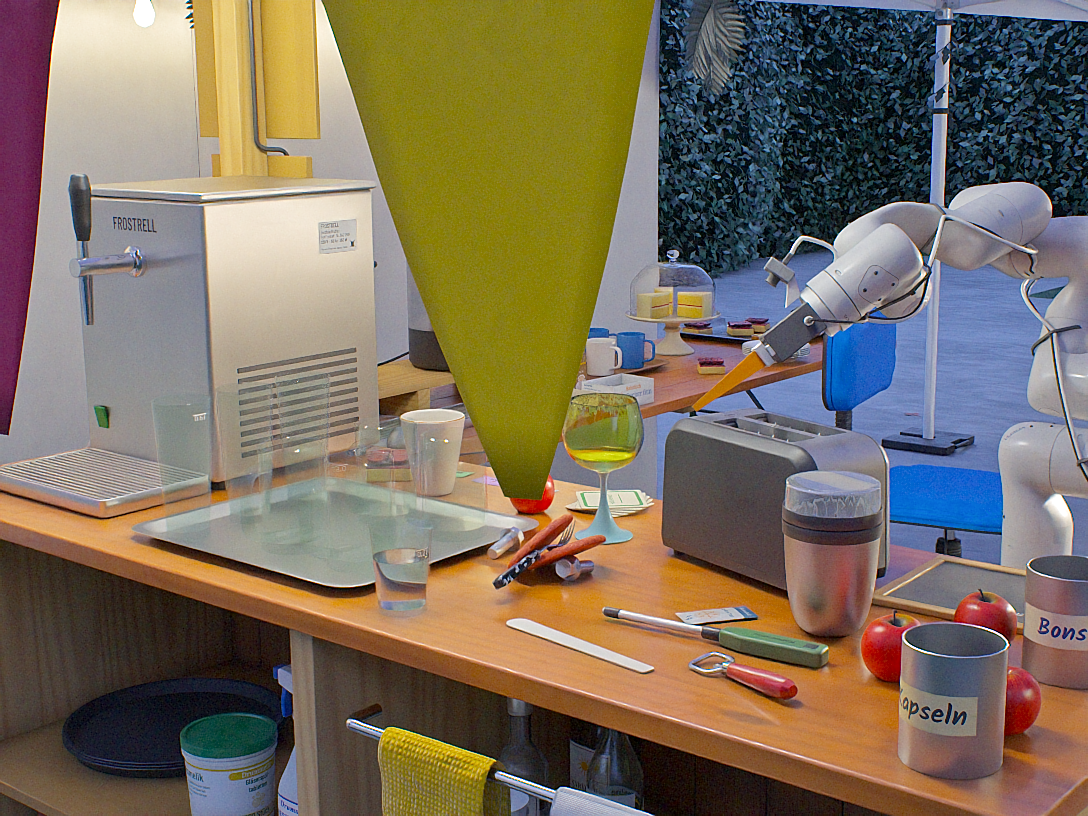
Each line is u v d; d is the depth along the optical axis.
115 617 2.669
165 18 3.626
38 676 2.566
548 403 0.527
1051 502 2.192
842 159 14.372
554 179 0.510
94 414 2.503
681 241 12.791
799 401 7.802
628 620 1.765
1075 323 2.192
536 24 0.505
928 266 1.971
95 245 2.428
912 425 7.229
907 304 1.996
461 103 0.531
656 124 5.132
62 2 3.415
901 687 1.383
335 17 0.562
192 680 2.692
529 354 0.529
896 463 6.510
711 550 1.926
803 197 14.147
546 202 0.514
